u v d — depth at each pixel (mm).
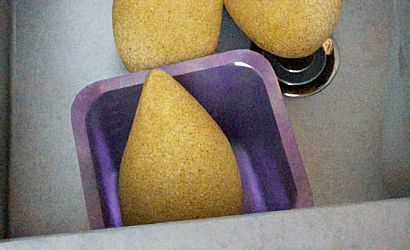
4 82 842
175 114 662
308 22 809
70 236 456
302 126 844
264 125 761
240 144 826
